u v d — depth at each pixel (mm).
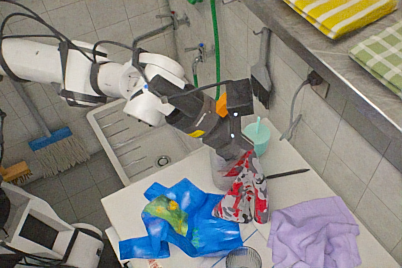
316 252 971
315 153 1259
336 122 1080
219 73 1538
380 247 1042
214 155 1003
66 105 1916
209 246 1037
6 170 1950
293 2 665
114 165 1798
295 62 1123
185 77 2134
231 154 791
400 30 620
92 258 1267
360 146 1035
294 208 1105
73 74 843
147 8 1788
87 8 1636
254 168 928
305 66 1088
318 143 1215
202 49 1533
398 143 539
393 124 531
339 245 1021
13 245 1059
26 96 1700
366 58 581
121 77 752
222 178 1079
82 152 2077
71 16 1622
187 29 1770
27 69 863
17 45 860
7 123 1806
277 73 1240
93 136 2155
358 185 1128
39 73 867
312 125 1197
